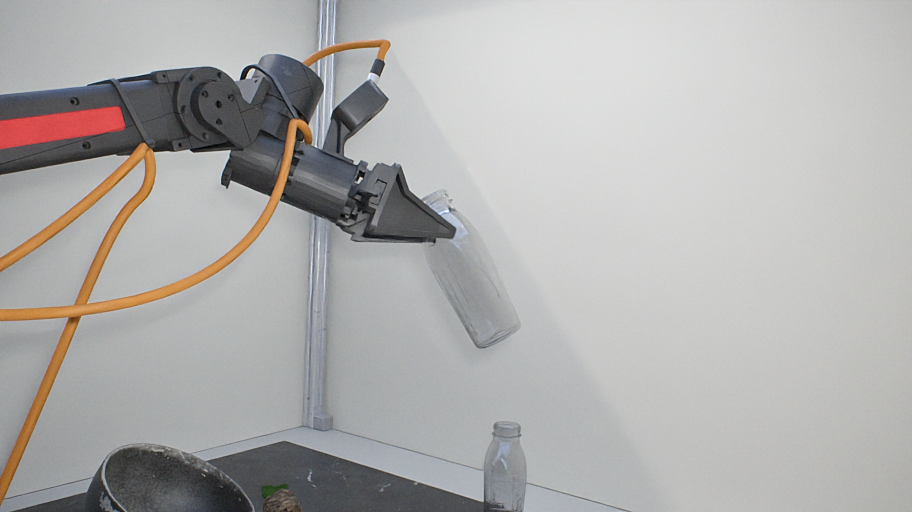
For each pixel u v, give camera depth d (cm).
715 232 97.4
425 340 128.0
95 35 106.3
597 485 107.8
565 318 111.1
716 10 97.5
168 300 118.1
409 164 130.4
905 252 84.2
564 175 111.3
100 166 107.9
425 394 127.9
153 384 116.7
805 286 90.7
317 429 140.7
